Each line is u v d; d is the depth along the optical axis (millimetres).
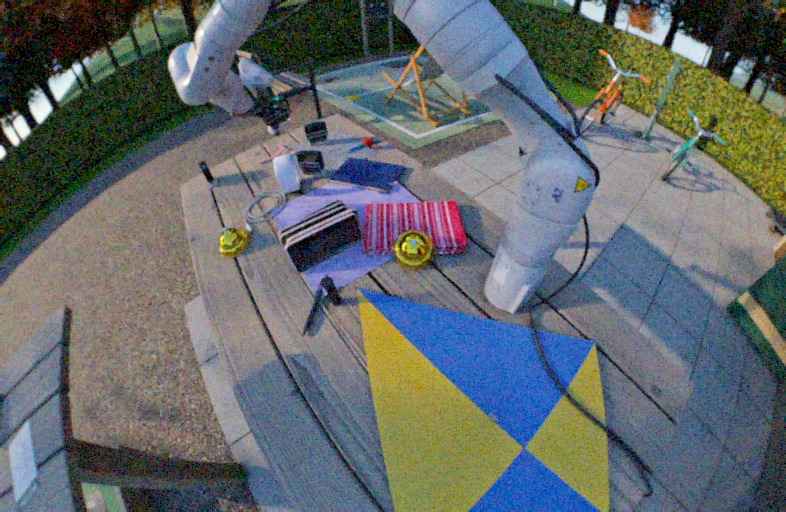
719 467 755
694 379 1076
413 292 557
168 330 1263
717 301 1368
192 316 1324
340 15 4187
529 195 326
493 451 371
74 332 1168
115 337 1196
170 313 1329
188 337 1248
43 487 112
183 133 2933
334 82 3592
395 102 2983
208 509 764
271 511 807
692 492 726
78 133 2337
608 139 2678
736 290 1417
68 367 246
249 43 3577
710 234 1788
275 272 584
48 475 126
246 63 426
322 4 3826
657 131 3122
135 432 897
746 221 1976
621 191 2050
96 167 2775
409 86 3365
